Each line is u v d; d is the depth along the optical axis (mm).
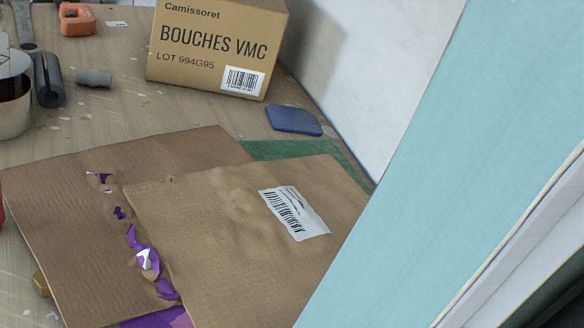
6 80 557
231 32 597
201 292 414
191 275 425
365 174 589
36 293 398
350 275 207
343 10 601
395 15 501
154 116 603
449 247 148
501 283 139
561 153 103
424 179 158
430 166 155
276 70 756
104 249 428
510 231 122
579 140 98
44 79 569
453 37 135
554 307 329
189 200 488
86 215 457
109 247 432
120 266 418
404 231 171
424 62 467
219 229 464
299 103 689
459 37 133
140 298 399
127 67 685
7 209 458
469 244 138
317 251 465
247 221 477
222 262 439
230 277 430
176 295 408
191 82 657
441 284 152
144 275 417
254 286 427
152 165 525
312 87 704
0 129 517
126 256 429
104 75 618
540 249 124
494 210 127
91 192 483
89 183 493
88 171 506
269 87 708
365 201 538
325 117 678
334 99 651
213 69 639
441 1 425
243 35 598
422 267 161
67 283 388
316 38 677
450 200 146
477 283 136
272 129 625
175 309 406
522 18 109
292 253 458
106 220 458
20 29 715
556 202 109
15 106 507
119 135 565
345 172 571
